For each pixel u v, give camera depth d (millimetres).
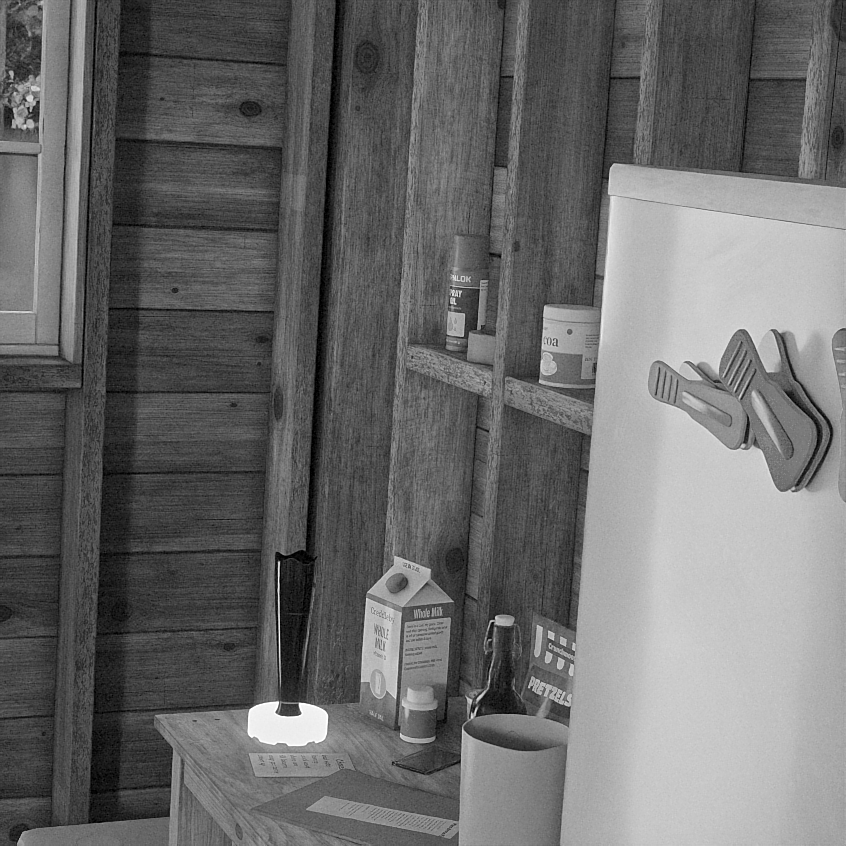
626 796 1052
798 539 873
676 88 2685
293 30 3849
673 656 995
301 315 3828
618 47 3077
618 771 1064
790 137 2638
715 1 2686
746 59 2719
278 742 2807
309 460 3884
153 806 4040
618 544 1072
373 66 3754
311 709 2881
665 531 1007
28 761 3922
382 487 3906
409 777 2706
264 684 4019
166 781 4043
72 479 3772
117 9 3595
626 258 1071
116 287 3832
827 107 2309
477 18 3437
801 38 2612
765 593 900
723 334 945
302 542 3907
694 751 968
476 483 3570
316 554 3917
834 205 844
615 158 3088
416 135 3440
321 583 3892
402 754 2802
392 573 2958
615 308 1087
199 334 3913
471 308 3390
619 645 1067
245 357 3958
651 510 1026
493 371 3148
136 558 3938
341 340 3821
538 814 2187
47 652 3901
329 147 3845
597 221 3131
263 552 4024
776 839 888
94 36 3604
